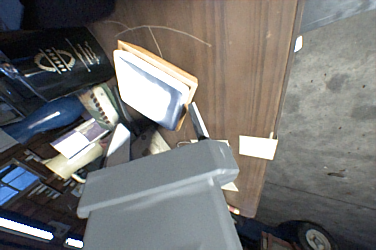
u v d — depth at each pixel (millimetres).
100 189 70
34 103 2031
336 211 1158
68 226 2984
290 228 1820
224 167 70
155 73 135
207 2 112
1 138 1881
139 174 72
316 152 882
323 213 1264
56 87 166
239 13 107
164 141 320
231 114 180
